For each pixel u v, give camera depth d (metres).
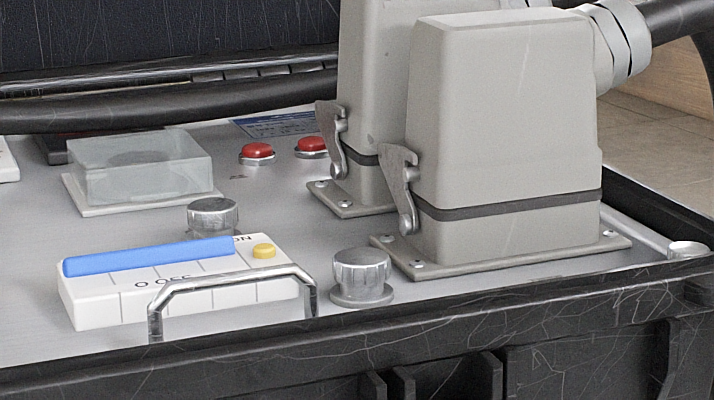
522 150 0.550
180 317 0.513
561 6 0.651
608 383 0.533
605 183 0.644
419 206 0.561
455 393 0.507
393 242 0.579
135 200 0.649
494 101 0.539
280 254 0.541
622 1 0.564
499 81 0.538
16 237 0.606
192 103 0.726
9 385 0.435
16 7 0.847
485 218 0.551
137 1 0.873
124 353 0.450
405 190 0.566
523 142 0.549
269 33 0.907
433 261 0.555
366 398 0.481
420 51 0.550
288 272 0.490
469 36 0.529
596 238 0.574
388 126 0.621
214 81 0.843
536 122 0.549
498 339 0.496
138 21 0.875
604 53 0.553
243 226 0.615
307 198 0.654
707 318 0.540
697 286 0.515
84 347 0.488
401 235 0.587
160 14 0.880
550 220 0.563
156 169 0.657
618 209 0.634
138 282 0.513
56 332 0.501
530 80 0.543
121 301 0.504
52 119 0.702
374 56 0.611
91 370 0.446
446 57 0.529
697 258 0.526
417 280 0.543
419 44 0.550
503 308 0.494
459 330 0.489
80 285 0.512
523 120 0.546
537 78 0.544
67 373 0.444
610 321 0.512
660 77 3.752
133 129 0.738
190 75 0.846
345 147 0.641
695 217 0.580
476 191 0.546
